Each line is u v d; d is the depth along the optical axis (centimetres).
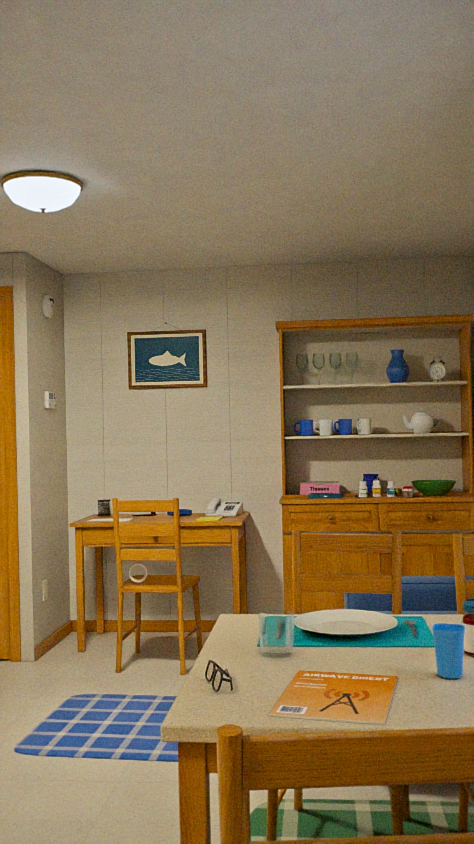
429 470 501.6
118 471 522.2
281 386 484.6
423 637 197.7
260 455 513.0
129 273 521.7
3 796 288.2
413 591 355.7
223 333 515.5
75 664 450.5
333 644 193.1
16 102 252.7
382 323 476.9
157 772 305.5
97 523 471.3
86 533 474.5
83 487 524.5
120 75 235.2
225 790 93.0
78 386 525.0
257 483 513.1
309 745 93.7
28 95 247.7
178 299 518.4
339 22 207.3
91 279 524.2
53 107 257.2
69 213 381.8
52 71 231.6
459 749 94.3
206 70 233.2
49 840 256.3
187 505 517.6
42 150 296.1
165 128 277.3
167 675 426.4
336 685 161.7
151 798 284.0
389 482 472.6
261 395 513.0
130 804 279.8
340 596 466.2
